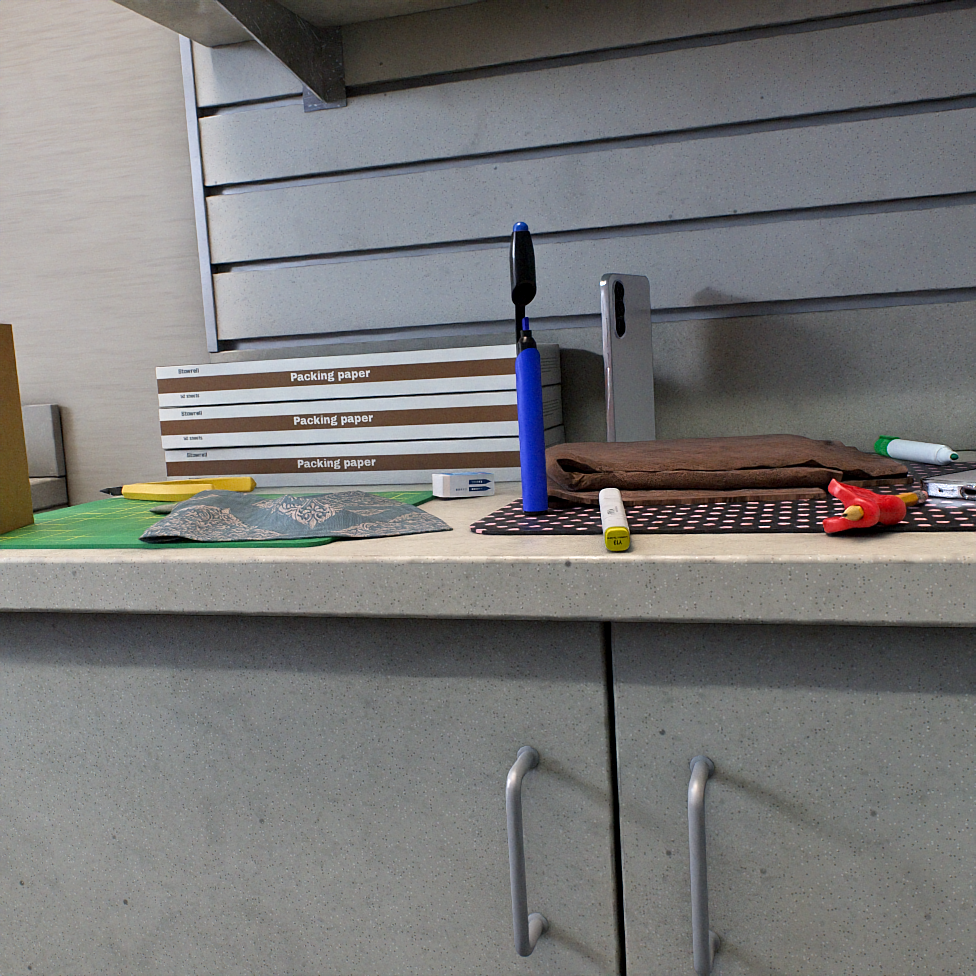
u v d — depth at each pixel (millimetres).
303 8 929
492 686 571
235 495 704
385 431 877
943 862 514
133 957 667
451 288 988
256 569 574
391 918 609
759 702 530
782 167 890
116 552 615
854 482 685
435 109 970
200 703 627
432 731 585
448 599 543
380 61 979
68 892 675
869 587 482
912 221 867
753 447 710
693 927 520
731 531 557
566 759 564
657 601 511
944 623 475
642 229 941
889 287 878
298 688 606
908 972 526
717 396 931
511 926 587
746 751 535
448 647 575
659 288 933
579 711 558
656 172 920
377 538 610
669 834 553
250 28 864
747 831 540
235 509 688
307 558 565
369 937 615
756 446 711
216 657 619
